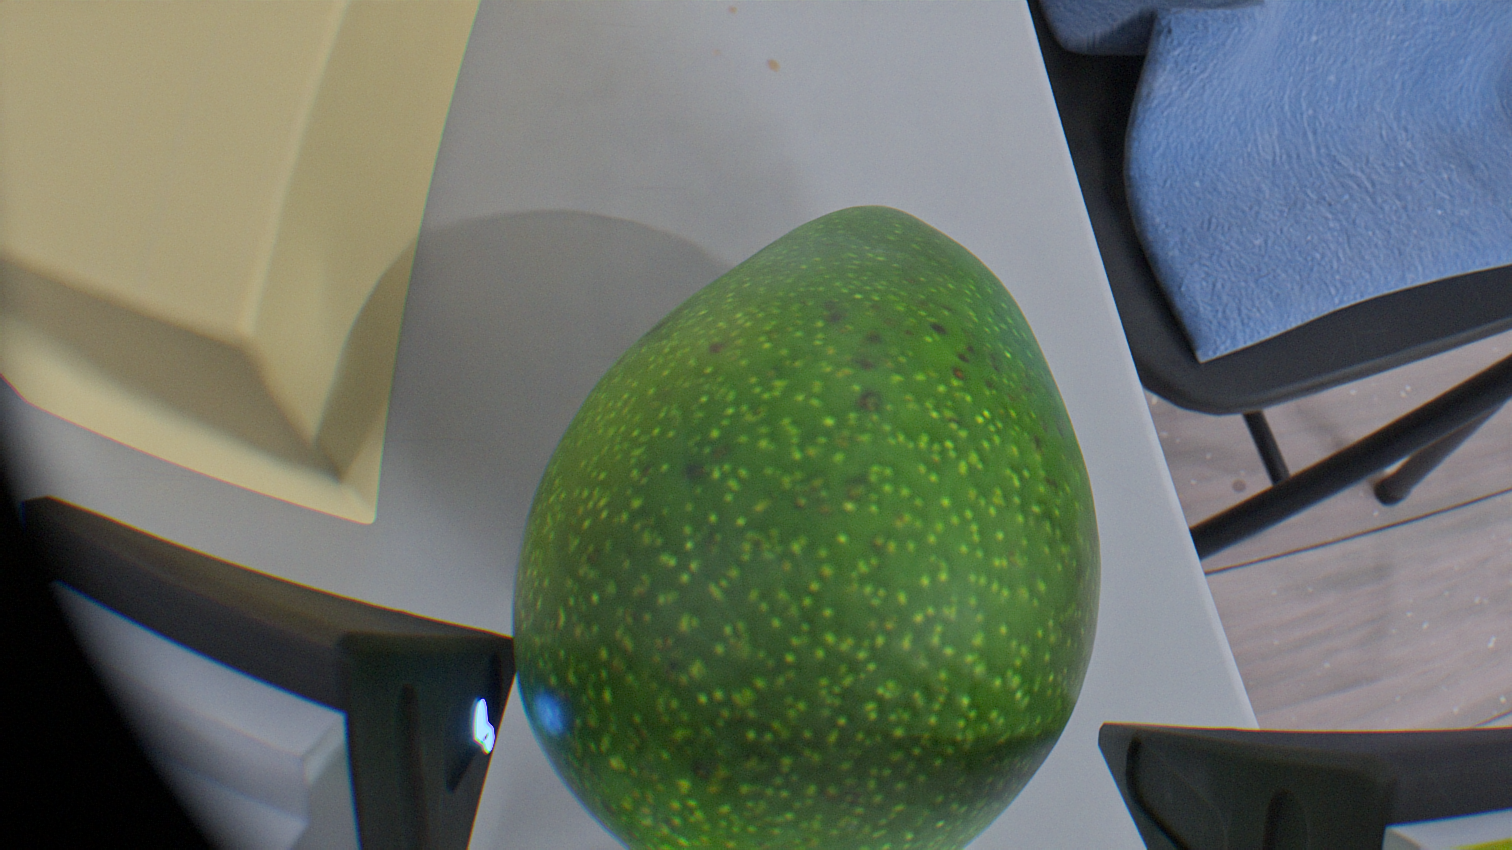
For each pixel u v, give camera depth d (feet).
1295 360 1.672
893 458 0.295
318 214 0.286
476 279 0.438
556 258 0.465
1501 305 1.907
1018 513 0.313
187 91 0.248
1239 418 3.283
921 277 0.387
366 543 0.342
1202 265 1.671
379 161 0.357
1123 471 0.531
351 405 0.323
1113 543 0.505
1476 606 3.181
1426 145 2.018
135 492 0.284
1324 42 1.868
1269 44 1.776
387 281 0.377
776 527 0.265
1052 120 0.643
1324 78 1.903
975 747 0.271
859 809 0.246
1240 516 2.149
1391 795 0.206
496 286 0.442
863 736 0.249
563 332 0.446
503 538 0.377
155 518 0.285
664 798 0.228
